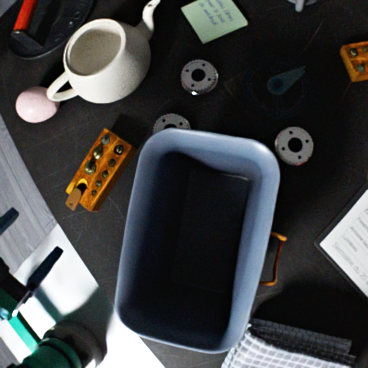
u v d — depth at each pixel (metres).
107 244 0.451
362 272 0.372
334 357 0.317
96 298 0.618
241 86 0.424
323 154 0.397
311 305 0.388
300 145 0.404
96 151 0.426
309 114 0.403
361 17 0.389
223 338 0.283
